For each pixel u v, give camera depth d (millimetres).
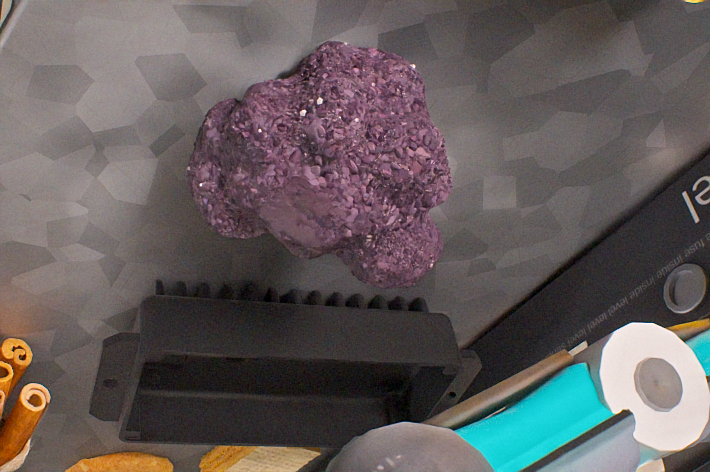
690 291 325
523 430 78
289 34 279
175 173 314
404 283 283
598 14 290
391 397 402
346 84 256
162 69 282
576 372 82
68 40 270
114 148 302
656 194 357
